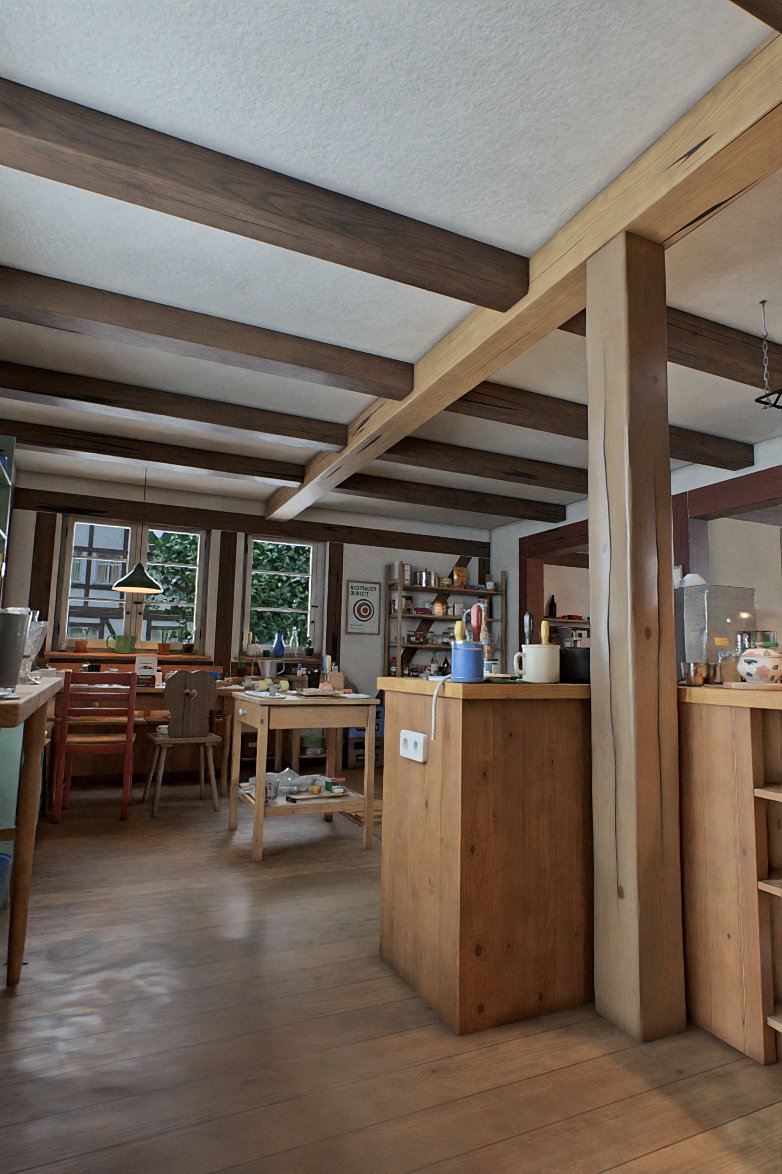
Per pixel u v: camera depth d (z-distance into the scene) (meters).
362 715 3.308
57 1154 1.218
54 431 4.110
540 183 1.946
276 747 5.438
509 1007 1.703
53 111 1.671
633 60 1.545
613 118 1.710
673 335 2.577
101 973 1.917
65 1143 1.246
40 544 5.111
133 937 2.168
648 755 1.726
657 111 1.685
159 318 2.641
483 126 1.745
